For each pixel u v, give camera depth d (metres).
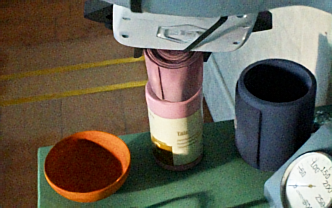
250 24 0.411
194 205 0.817
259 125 0.804
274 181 0.800
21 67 2.357
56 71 2.319
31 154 1.980
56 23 2.588
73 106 2.156
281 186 0.769
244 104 0.801
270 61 0.849
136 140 0.922
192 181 0.851
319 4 0.257
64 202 0.834
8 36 2.535
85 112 2.127
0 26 2.601
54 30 2.546
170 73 0.508
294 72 0.848
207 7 0.247
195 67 0.514
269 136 0.809
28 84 2.271
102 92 2.207
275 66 0.855
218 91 1.877
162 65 0.503
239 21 0.403
